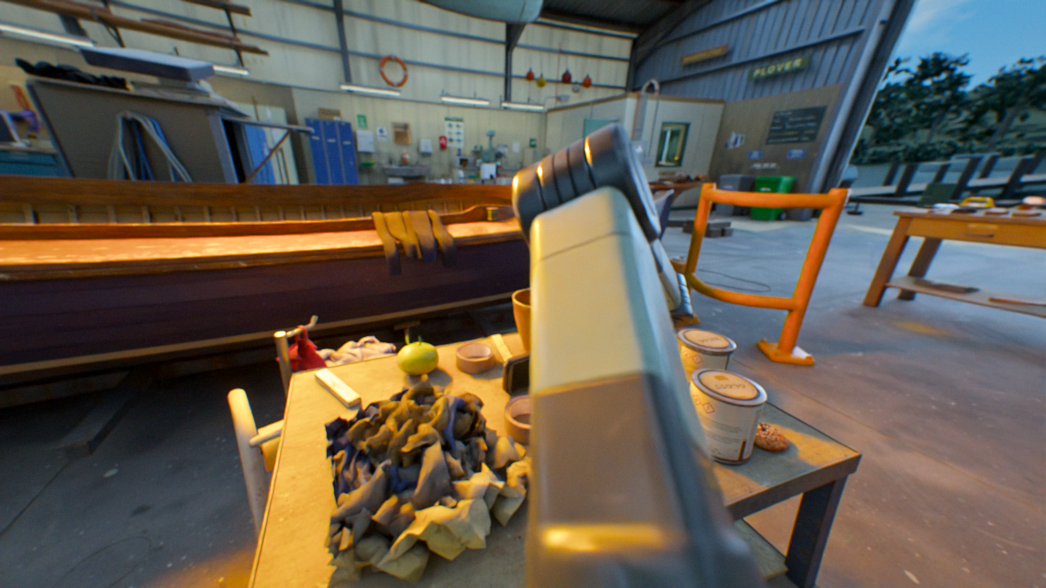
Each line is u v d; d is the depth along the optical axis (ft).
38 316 3.969
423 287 5.515
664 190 10.635
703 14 32.245
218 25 25.997
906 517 5.021
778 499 2.162
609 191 0.847
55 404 6.610
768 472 2.193
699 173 31.536
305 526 1.805
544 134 36.738
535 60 35.035
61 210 8.597
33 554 4.423
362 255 4.742
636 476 0.509
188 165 10.505
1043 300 10.341
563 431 0.596
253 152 14.001
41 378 7.285
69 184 8.145
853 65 23.701
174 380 7.150
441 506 1.579
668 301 1.665
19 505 4.958
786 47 26.745
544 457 0.590
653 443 0.520
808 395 7.225
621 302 0.670
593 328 0.671
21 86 23.884
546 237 0.875
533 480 0.587
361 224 5.231
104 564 4.258
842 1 24.722
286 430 2.378
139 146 9.972
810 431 2.538
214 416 6.224
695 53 32.410
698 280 9.287
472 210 5.949
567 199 0.910
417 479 1.724
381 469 1.746
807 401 7.048
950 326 10.494
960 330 10.285
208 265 4.148
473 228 5.710
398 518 1.607
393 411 2.070
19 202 7.968
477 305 6.800
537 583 0.505
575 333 0.686
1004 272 15.273
